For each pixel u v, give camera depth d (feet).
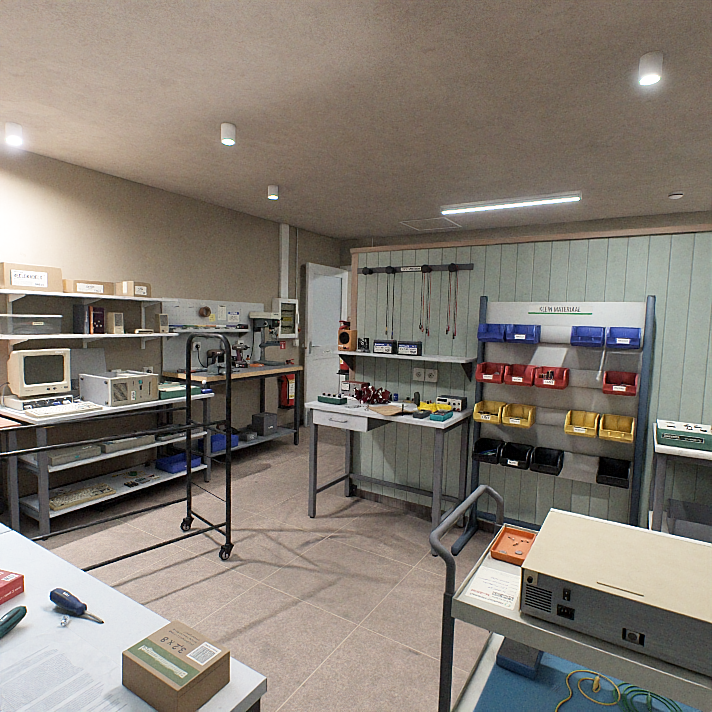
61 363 10.172
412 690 5.627
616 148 9.302
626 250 8.339
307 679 5.758
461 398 9.763
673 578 3.093
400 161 10.410
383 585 7.845
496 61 6.321
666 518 7.722
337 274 20.355
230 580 7.874
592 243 8.618
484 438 9.534
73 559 8.404
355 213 15.646
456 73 6.655
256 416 15.370
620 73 6.533
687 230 7.809
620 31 5.600
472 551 9.090
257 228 16.585
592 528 3.830
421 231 18.488
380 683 5.723
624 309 8.137
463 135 8.864
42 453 8.914
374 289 11.148
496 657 4.015
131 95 7.581
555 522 3.929
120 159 10.757
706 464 6.437
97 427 12.128
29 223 10.480
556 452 8.809
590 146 9.236
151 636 2.757
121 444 10.383
